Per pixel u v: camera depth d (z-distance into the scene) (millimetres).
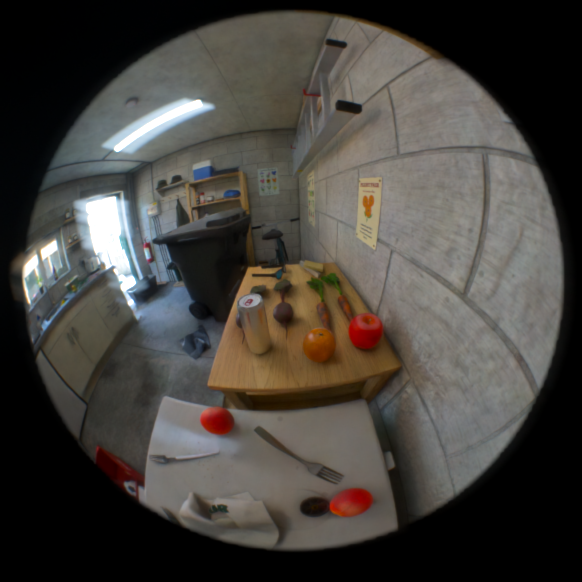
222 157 1881
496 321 95
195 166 1710
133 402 702
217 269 1433
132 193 1788
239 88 676
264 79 604
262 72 505
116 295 1292
